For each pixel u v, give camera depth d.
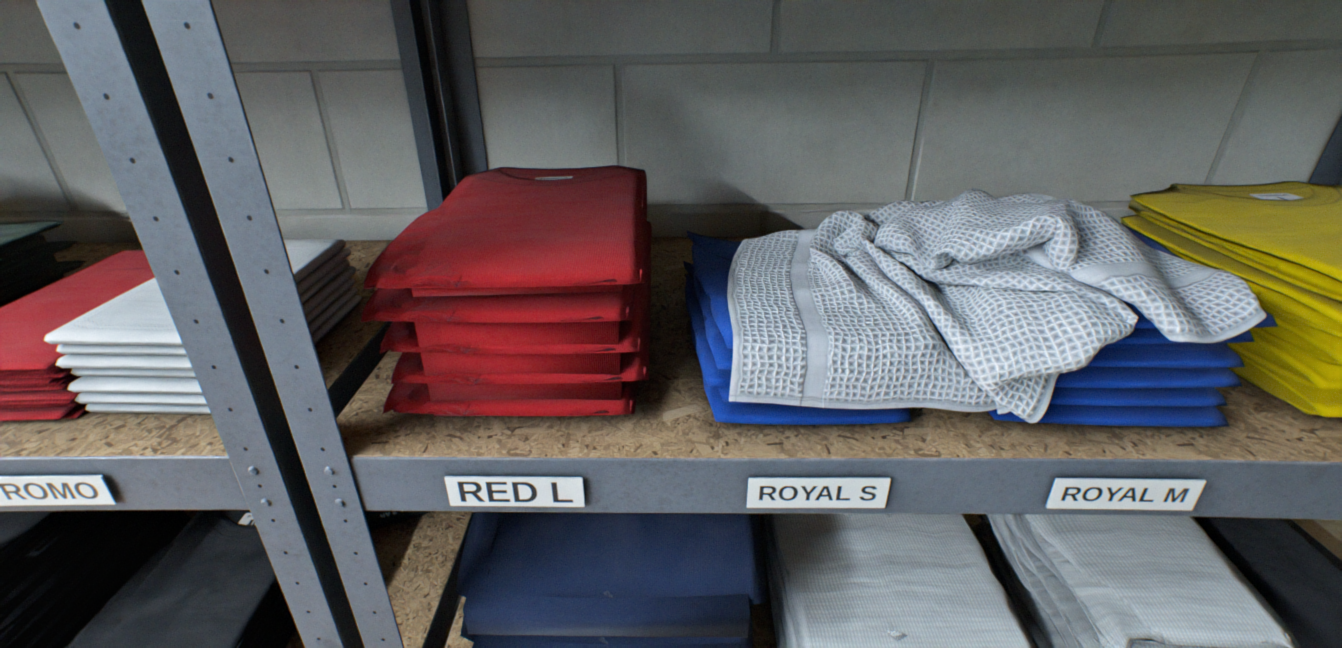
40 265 0.743
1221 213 0.632
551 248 0.509
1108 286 0.466
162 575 0.813
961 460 0.491
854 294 0.528
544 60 0.838
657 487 0.512
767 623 0.837
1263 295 0.560
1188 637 0.646
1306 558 0.762
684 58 0.832
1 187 0.938
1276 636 0.647
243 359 0.469
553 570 0.668
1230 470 0.487
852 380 0.488
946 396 0.496
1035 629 0.768
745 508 0.519
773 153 0.883
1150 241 0.599
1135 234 0.616
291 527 0.540
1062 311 0.471
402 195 0.926
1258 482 0.492
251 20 0.824
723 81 0.842
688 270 0.704
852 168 0.889
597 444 0.515
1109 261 0.481
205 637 0.734
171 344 0.522
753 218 0.926
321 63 0.848
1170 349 0.503
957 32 0.806
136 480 0.525
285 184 0.923
